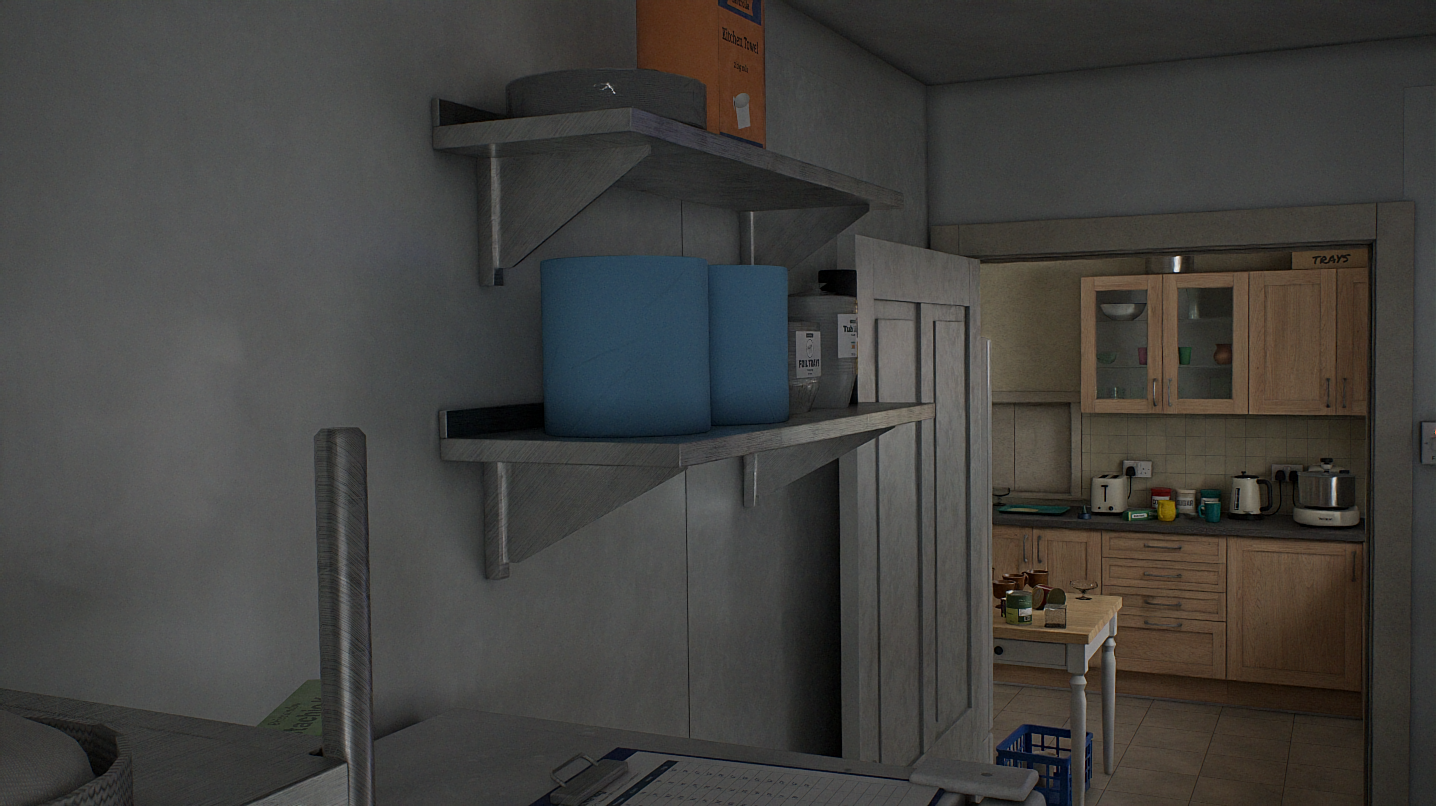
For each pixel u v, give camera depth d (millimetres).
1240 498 6701
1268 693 6485
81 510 1042
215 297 1163
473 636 1509
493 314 1540
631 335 1408
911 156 2994
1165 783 5445
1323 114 2741
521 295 1592
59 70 1021
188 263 1136
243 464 1194
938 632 2779
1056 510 7158
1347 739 6005
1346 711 6337
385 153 1366
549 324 1454
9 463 985
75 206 1035
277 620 1233
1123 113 2914
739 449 1449
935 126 3098
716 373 1594
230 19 1176
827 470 2527
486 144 1405
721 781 1159
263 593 1217
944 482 2812
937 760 1185
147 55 1096
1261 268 6887
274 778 612
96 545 1054
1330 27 2568
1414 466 2697
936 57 2790
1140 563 6657
